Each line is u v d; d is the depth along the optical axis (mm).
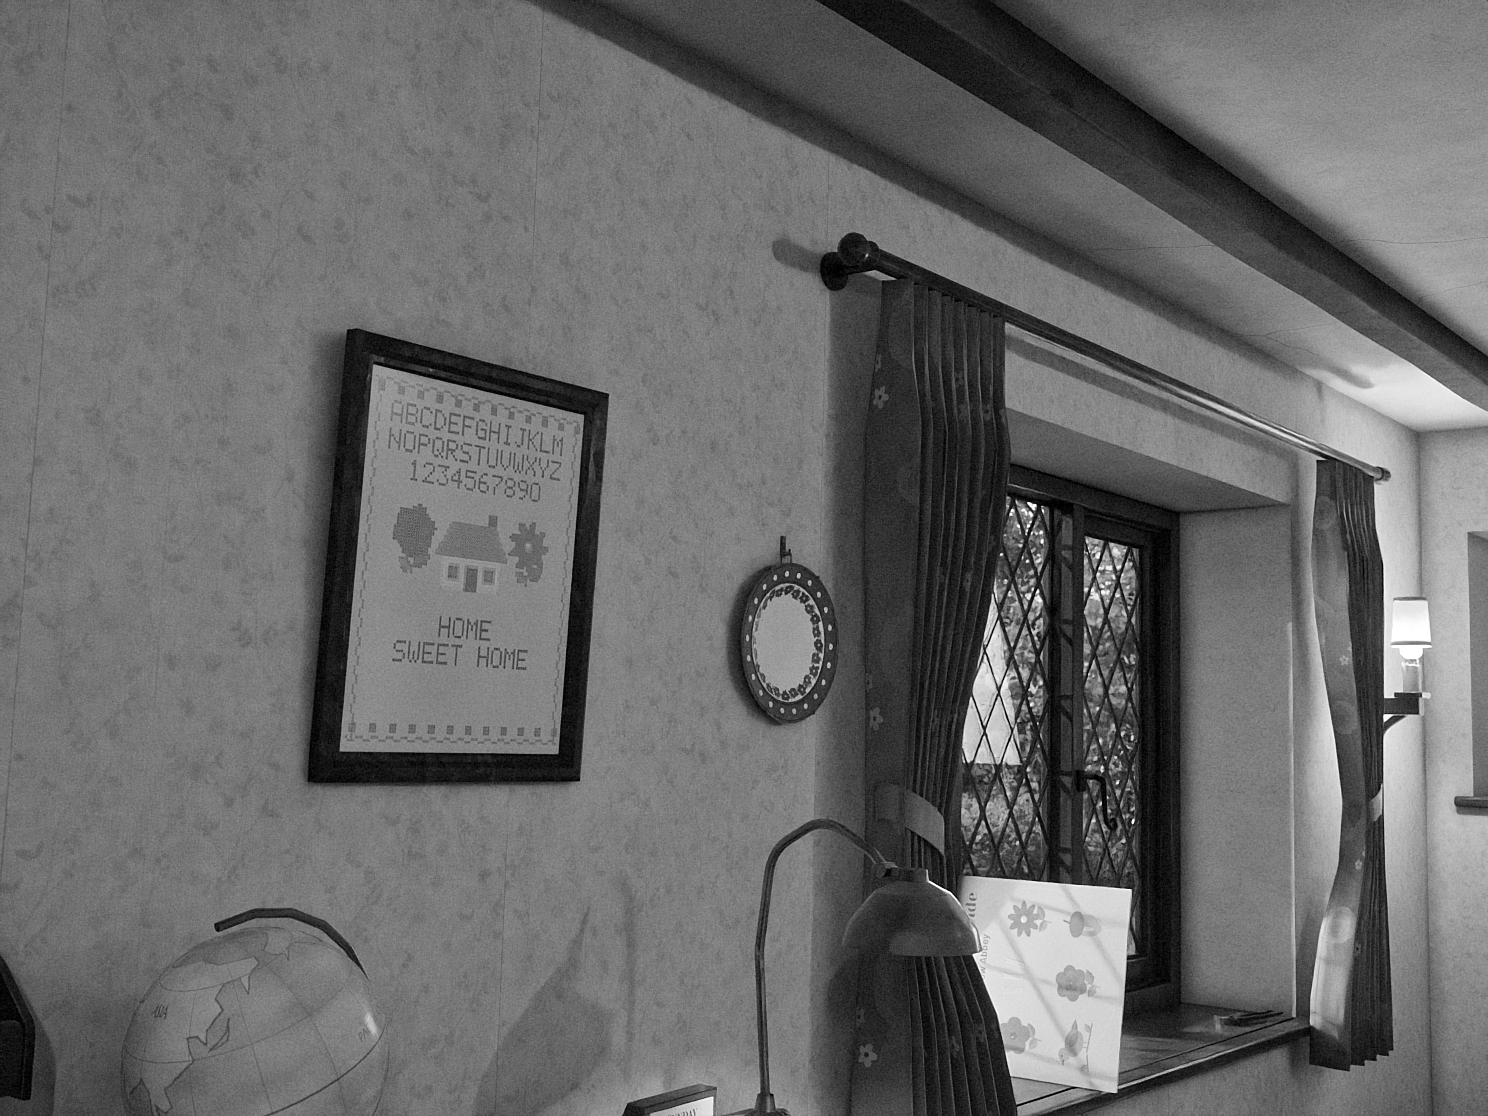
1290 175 2325
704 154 1975
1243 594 3477
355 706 1520
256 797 1442
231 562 1434
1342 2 1784
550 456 1715
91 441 1338
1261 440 3325
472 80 1686
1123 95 2056
